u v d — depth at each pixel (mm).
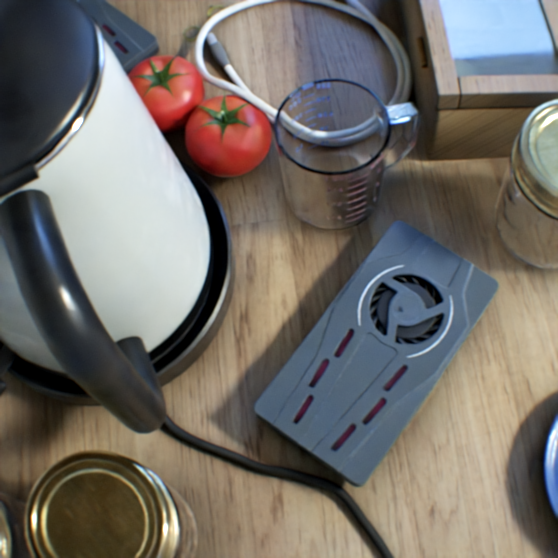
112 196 331
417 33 499
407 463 435
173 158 408
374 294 460
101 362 286
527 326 463
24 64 291
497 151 503
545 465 407
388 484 431
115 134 318
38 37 297
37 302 270
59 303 270
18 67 290
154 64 508
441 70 449
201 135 483
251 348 471
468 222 494
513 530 413
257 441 447
